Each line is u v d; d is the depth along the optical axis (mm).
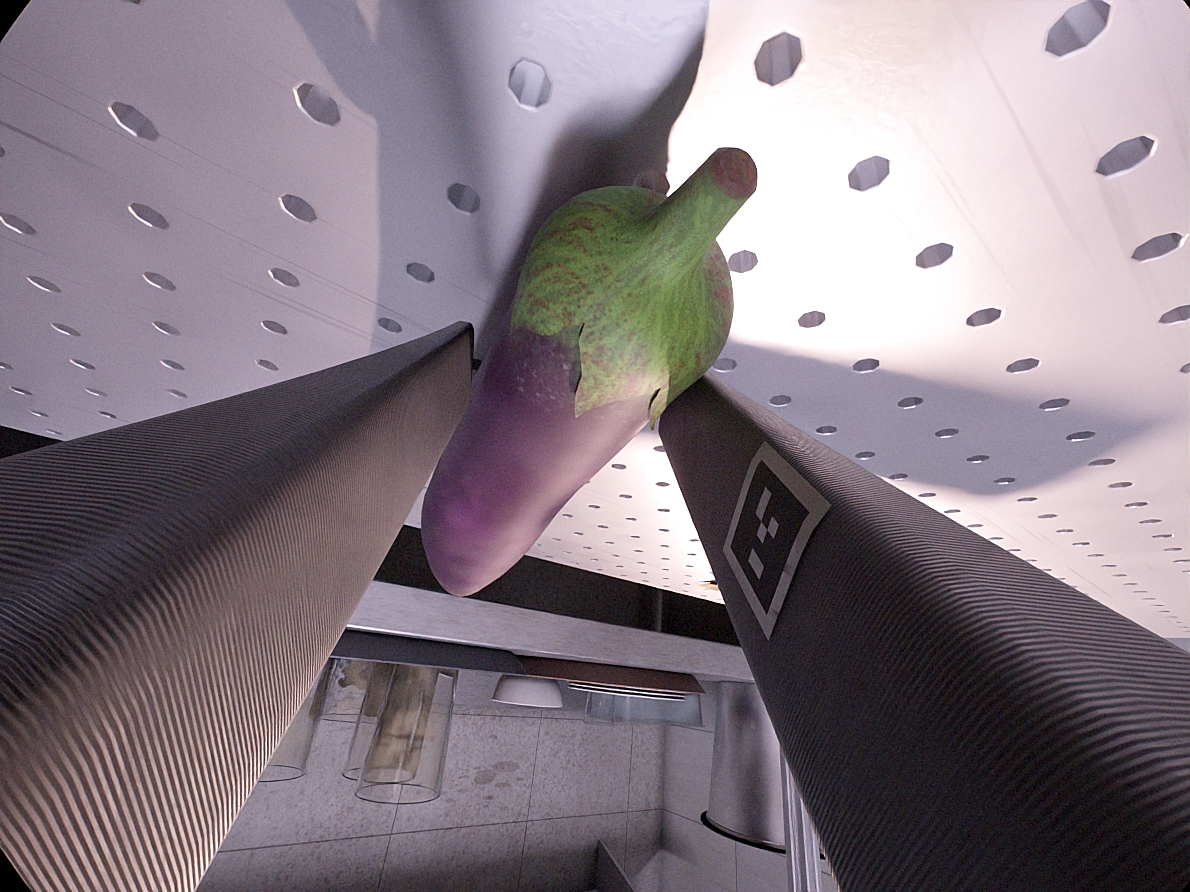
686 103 71
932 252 95
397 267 108
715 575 60
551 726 1164
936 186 79
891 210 84
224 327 135
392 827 912
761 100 70
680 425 83
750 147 76
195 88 77
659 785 1307
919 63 64
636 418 79
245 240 105
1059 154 73
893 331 111
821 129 73
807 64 66
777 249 93
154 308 131
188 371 161
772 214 87
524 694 692
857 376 127
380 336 132
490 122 77
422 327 127
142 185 95
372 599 388
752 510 51
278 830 814
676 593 1516
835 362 123
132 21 69
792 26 62
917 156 75
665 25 63
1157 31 59
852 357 121
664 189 87
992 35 61
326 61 71
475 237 98
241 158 87
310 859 829
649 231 58
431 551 190
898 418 144
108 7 68
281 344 140
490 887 985
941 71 65
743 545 52
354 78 73
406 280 111
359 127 80
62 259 117
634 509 245
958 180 78
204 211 99
